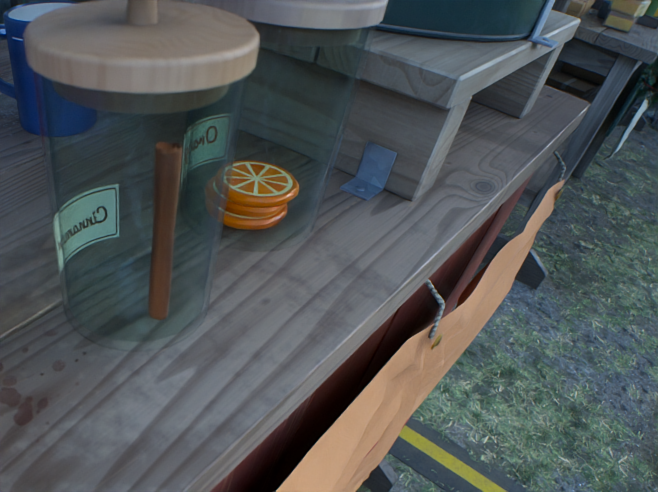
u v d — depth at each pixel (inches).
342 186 15.73
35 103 16.66
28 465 9.68
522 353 62.32
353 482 33.18
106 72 6.72
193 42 6.98
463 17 13.26
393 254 13.76
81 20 7.61
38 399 10.61
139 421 10.30
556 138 19.44
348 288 12.83
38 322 11.96
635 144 105.95
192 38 7.08
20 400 10.59
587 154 88.95
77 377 10.97
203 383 10.89
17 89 16.74
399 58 12.56
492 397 57.89
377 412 17.55
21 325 11.96
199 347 11.51
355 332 11.96
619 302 69.40
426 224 14.73
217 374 11.05
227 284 12.82
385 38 13.52
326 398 18.36
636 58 47.15
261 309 12.29
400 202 15.43
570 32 17.69
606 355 62.63
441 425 55.38
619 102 80.32
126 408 10.49
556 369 60.83
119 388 10.79
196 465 9.71
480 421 55.79
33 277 12.93
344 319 12.14
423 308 23.06
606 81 51.16
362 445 18.06
